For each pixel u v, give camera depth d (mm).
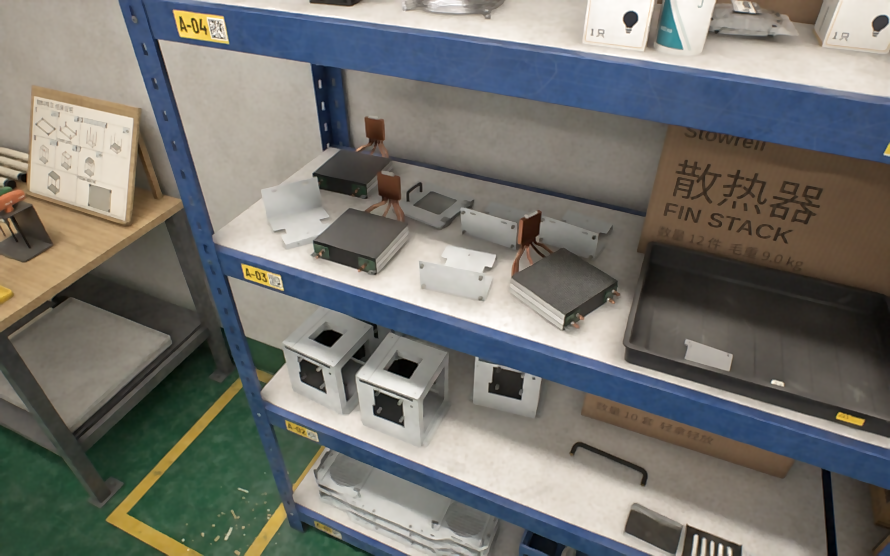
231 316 1114
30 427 1618
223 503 1701
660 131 1037
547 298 865
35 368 1751
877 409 744
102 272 2212
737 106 536
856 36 587
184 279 1991
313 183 1099
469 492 1135
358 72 1224
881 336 842
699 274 964
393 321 924
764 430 744
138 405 1980
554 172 1173
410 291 931
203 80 1418
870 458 702
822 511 1102
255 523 1654
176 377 2081
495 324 872
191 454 1831
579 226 1065
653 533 1067
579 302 861
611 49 585
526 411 1265
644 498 1124
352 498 1494
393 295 922
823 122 514
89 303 2034
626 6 560
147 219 1595
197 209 963
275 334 1953
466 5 678
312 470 1658
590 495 1129
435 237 1049
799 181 838
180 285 2026
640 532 1069
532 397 1232
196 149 1577
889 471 701
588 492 1134
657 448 1214
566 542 1096
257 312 1920
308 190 1101
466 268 966
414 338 1464
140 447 1848
